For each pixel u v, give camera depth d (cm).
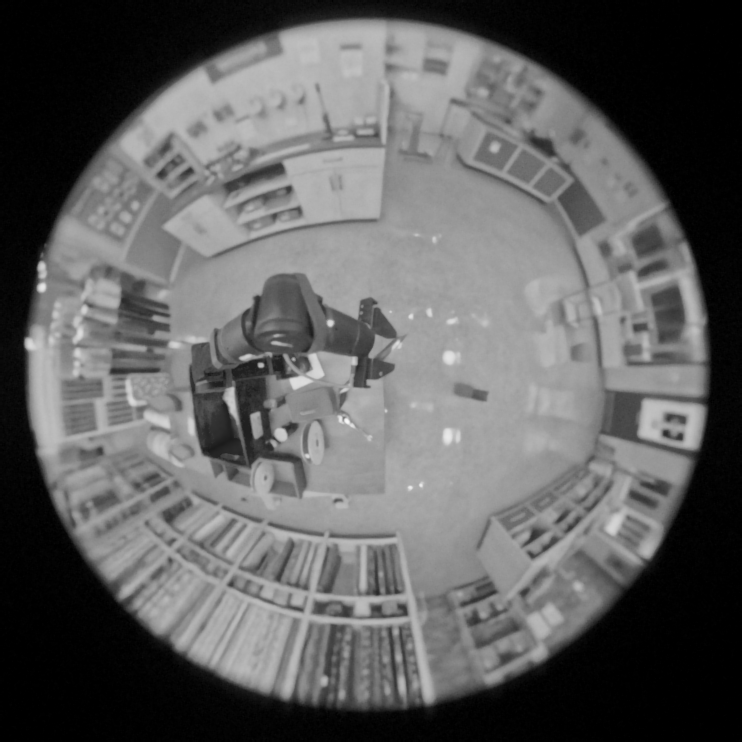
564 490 108.7
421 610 43.2
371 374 24.4
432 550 135.8
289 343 14.4
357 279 144.1
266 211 108.0
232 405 61.3
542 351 142.6
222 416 58.5
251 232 135.2
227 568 54.7
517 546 75.5
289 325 12.4
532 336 143.0
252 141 48.1
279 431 51.9
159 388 52.6
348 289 143.9
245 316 14.0
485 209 147.9
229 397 61.3
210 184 55.8
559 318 143.9
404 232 145.7
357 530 137.4
